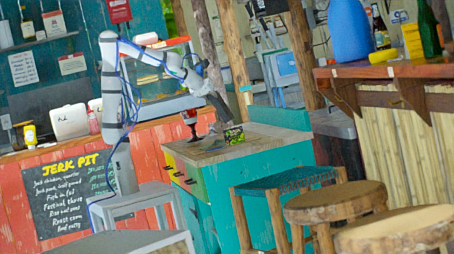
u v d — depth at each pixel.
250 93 6.575
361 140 4.236
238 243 4.301
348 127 4.316
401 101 3.597
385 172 4.033
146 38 6.530
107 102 4.587
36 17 8.318
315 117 5.052
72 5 8.367
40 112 8.362
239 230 3.992
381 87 3.826
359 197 3.169
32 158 6.277
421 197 3.686
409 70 3.150
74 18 8.376
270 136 4.493
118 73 4.573
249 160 4.291
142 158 6.403
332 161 4.656
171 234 2.947
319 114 5.153
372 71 3.496
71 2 8.365
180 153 4.663
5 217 6.264
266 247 4.324
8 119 8.277
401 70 3.218
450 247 2.592
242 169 4.287
